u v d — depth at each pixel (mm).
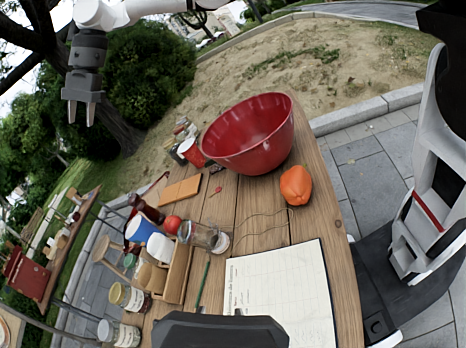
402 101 1240
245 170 495
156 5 279
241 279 369
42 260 2084
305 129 601
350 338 201
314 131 1587
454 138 190
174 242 486
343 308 242
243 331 121
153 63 3488
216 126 626
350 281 267
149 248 422
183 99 3966
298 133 606
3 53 1712
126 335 328
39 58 1987
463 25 59
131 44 3156
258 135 663
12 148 11658
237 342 104
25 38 1201
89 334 1292
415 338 413
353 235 954
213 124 619
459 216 163
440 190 250
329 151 1461
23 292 648
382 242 703
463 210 153
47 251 1121
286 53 2669
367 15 3751
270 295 316
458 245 214
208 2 277
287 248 367
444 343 292
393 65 1435
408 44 1540
